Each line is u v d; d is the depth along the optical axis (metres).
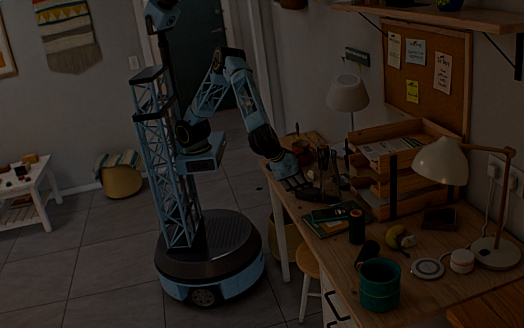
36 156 3.435
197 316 2.212
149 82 1.875
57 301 2.446
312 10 2.646
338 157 1.979
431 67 1.534
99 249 2.926
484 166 1.374
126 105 3.656
